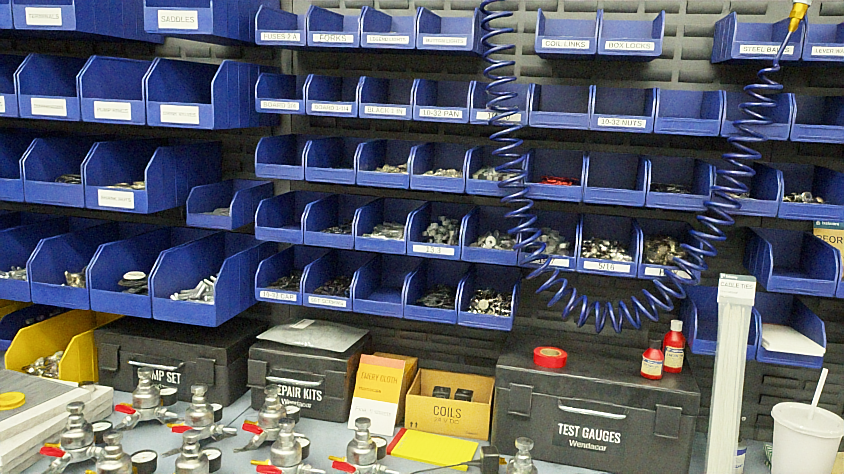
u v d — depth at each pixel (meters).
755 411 1.348
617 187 1.325
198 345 1.377
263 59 1.464
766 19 1.222
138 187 1.342
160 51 1.510
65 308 1.692
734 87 1.254
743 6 1.220
